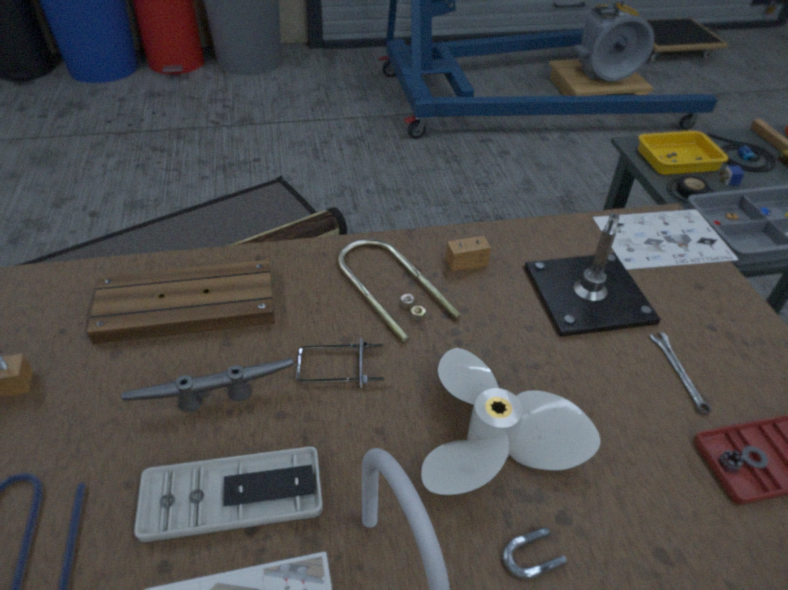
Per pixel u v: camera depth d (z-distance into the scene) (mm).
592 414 788
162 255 981
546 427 726
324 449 740
